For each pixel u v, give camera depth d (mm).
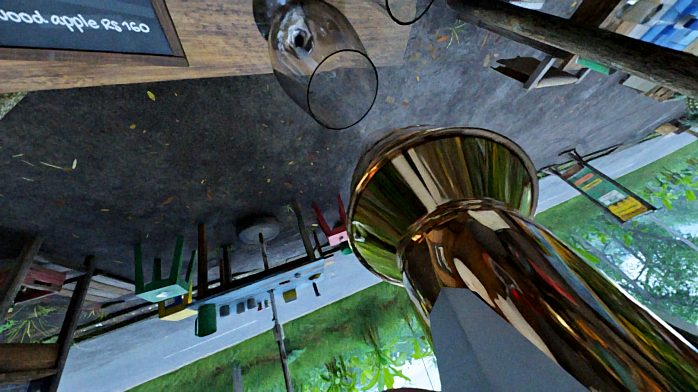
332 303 8146
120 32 213
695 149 21609
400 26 321
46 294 1292
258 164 1476
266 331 7501
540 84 947
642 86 722
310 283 2016
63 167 1019
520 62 1067
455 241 52
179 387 7386
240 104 1112
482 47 1422
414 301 58
